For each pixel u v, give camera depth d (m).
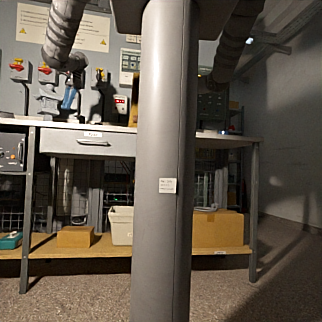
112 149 1.186
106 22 1.638
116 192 3.639
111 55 1.638
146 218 0.503
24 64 1.467
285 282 1.334
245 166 4.028
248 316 0.992
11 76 1.450
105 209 3.692
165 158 0.497
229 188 4.288
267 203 3.388
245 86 4.146
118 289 1.174
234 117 4.348
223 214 1.360
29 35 1.544
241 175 3.775
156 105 0.506
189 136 0.520
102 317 0.943
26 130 1.256
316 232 2.522
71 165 1.612
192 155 0.531
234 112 3.927
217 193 1.787
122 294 1.127
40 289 1.143
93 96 1.608
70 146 1.149
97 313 0.968
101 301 1.059
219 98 1.675
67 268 1.400
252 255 1.312
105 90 1.603
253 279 1.309
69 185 1.719
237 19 0.713
